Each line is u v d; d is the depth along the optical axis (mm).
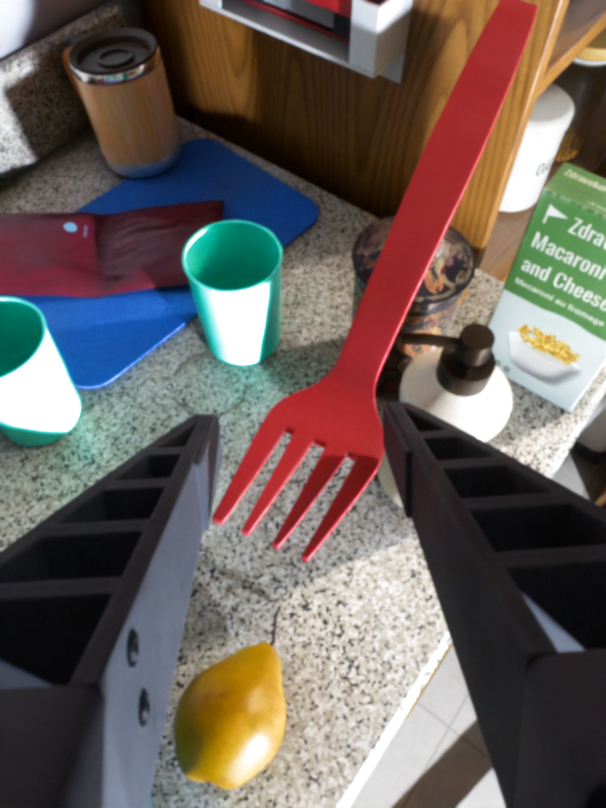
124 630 62
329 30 528
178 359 539
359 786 380
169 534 84
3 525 460
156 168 644
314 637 421
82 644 70
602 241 386
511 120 510
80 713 51
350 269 595
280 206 634
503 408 367
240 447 495
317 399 148
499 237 887
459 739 1199
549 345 474
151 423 506
